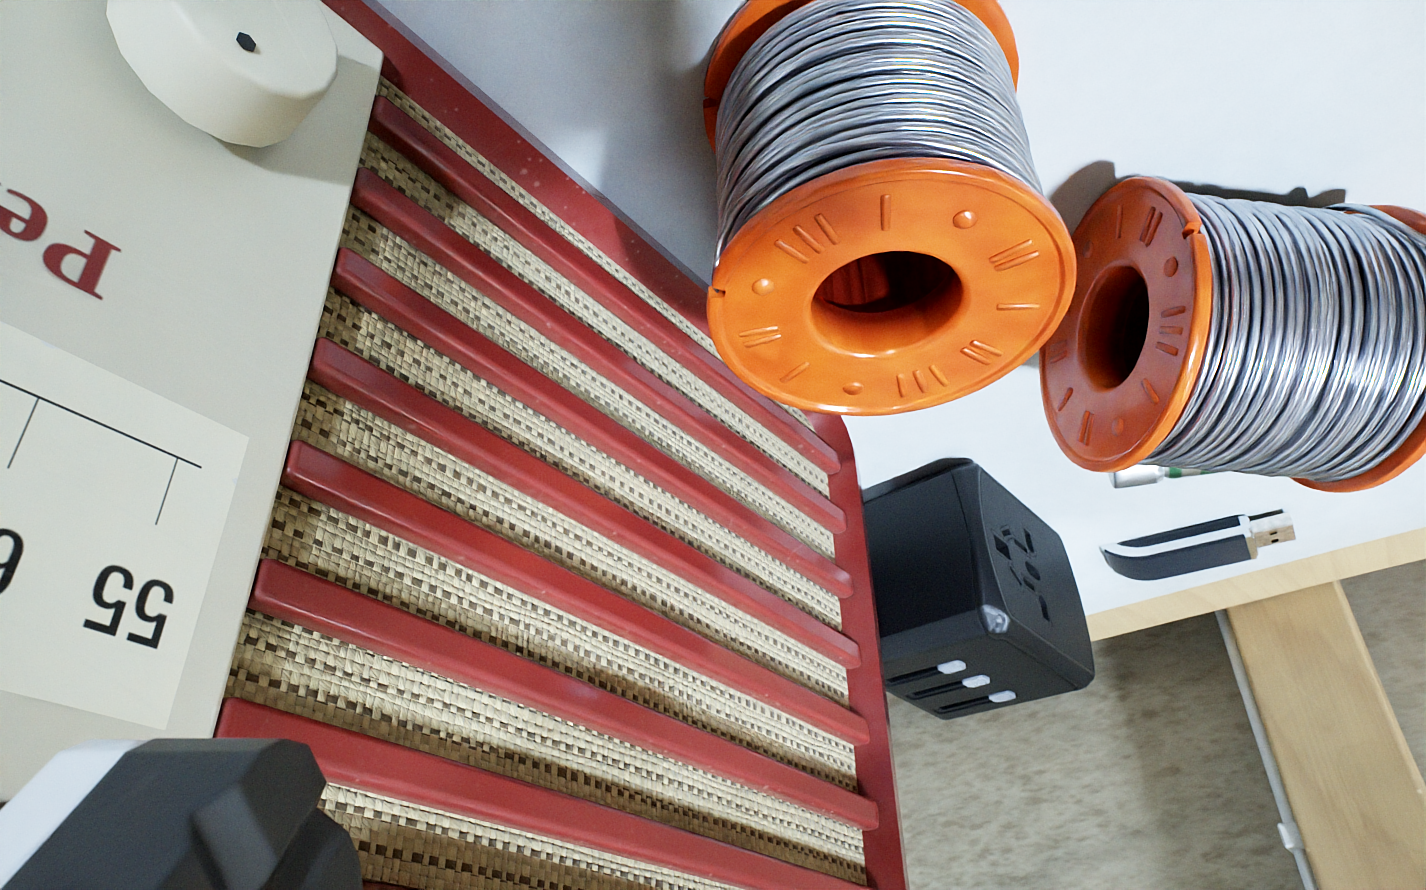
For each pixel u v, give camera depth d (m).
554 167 0.200
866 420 0.293
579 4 0.187
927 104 0.159
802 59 0.171
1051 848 0.430
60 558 0.106
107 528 0.110
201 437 0.123
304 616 0.126
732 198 0.173
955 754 0.472
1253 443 0.205
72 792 0.063
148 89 0.130
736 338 0.179
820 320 0.181
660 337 0.214
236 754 0.064
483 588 0.155
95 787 0.063
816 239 0.160
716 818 0.178
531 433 0.176
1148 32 0.193
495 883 0.138
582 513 0.174
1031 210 0.154
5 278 0.112
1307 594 0.386
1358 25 0.193
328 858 0.070
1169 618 0.406
